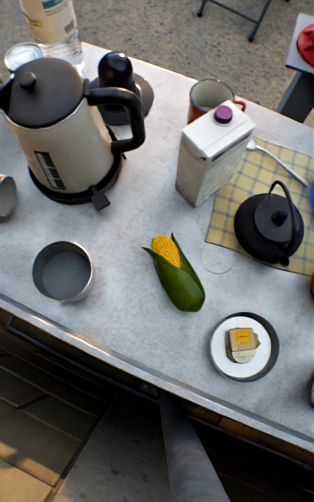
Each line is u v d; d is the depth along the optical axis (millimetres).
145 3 1903
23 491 363
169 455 438
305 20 942
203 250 591
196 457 388
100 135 502
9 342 1162
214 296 572
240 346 529
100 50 700
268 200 538
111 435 711
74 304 567
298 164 634
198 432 1132
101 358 460
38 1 478
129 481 518
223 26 1862
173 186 619
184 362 546
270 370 518
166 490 542
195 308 524
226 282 578
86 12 1882
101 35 1834
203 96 627
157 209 608
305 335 557
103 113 650
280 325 561
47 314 562
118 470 543
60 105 403
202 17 1878
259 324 558
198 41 1828
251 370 540
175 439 478
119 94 424
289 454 1314
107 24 1857
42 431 564
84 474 474
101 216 604
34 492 371
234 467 871
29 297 568
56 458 488
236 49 1818
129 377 1391
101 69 567
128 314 564
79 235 596
